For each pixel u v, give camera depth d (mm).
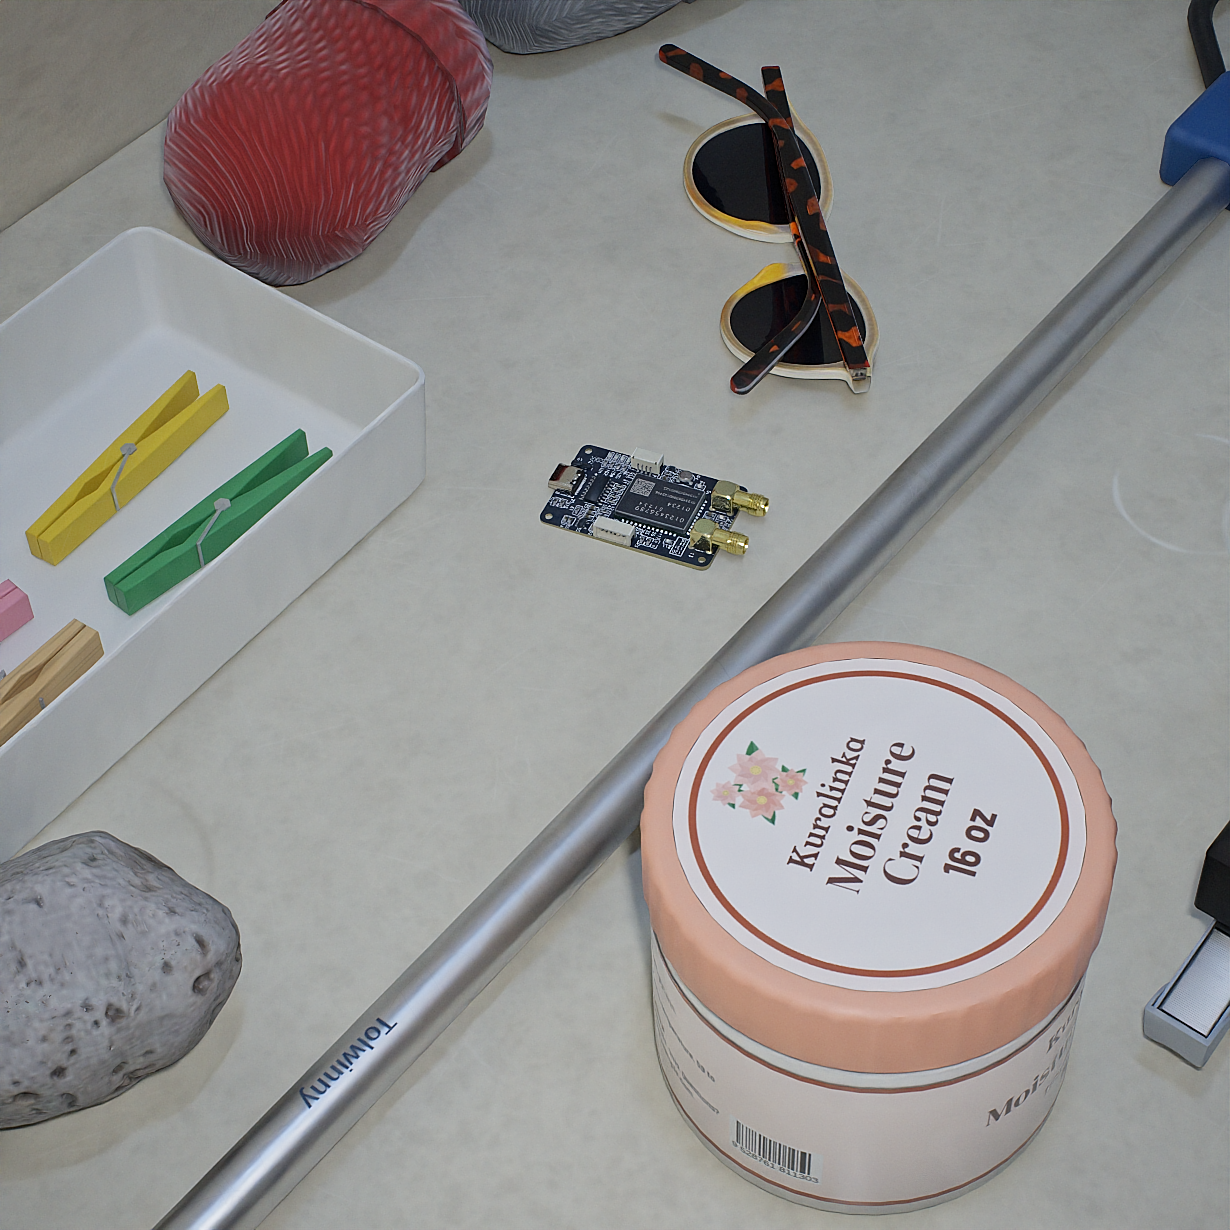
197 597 618
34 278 751
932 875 498
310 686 643
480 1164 552
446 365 722
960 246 751
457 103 745
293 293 744
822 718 525
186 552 657
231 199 710
